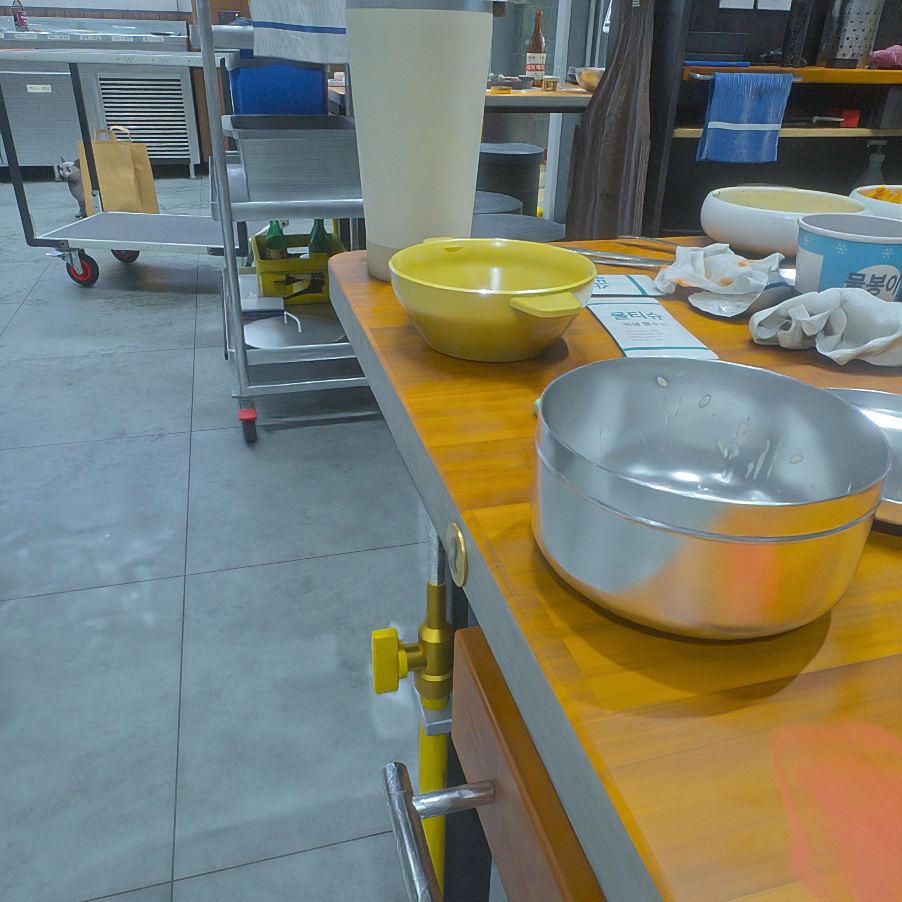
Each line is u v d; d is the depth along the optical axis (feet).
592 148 5.648
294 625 4.266
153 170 18.076
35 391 6.931
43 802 3.254
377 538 5.025
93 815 3.206
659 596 0.686
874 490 0.668
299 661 4.022
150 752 3.492
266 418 6.555
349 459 5.954
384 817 3.229
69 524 5.084
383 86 1.593
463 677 1.163
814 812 0.585
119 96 15.961
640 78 4.908
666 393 0.937
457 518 0.962
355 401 6.903
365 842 3.127
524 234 6.368
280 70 7.420
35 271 10.346
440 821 1.991
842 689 0.698
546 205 13.662
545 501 0.763
